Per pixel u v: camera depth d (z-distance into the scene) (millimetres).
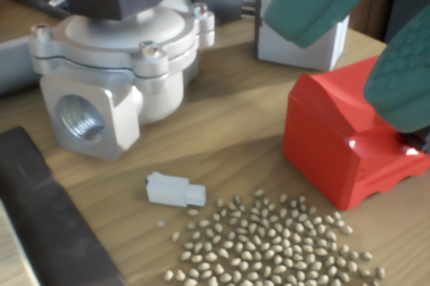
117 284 179
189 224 203
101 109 211
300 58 315
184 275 183
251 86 302
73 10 216
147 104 242
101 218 213
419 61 74
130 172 238
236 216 207
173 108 257
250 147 251
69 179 235
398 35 94
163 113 251
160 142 257
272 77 311
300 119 214
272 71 317
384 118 84
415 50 78
